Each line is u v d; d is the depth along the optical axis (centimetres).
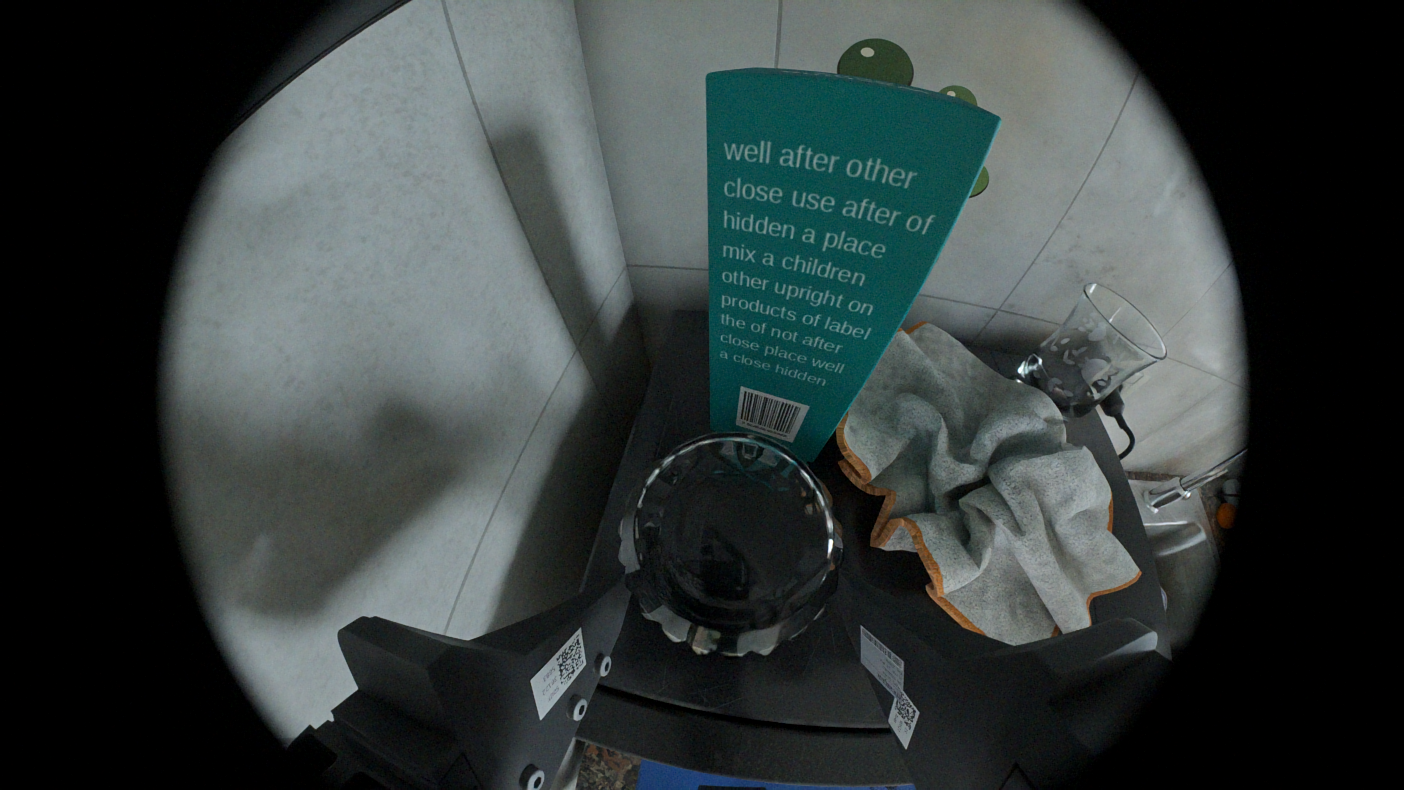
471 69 9.5
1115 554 10.9
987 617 13.4
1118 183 13.3
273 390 5.8
